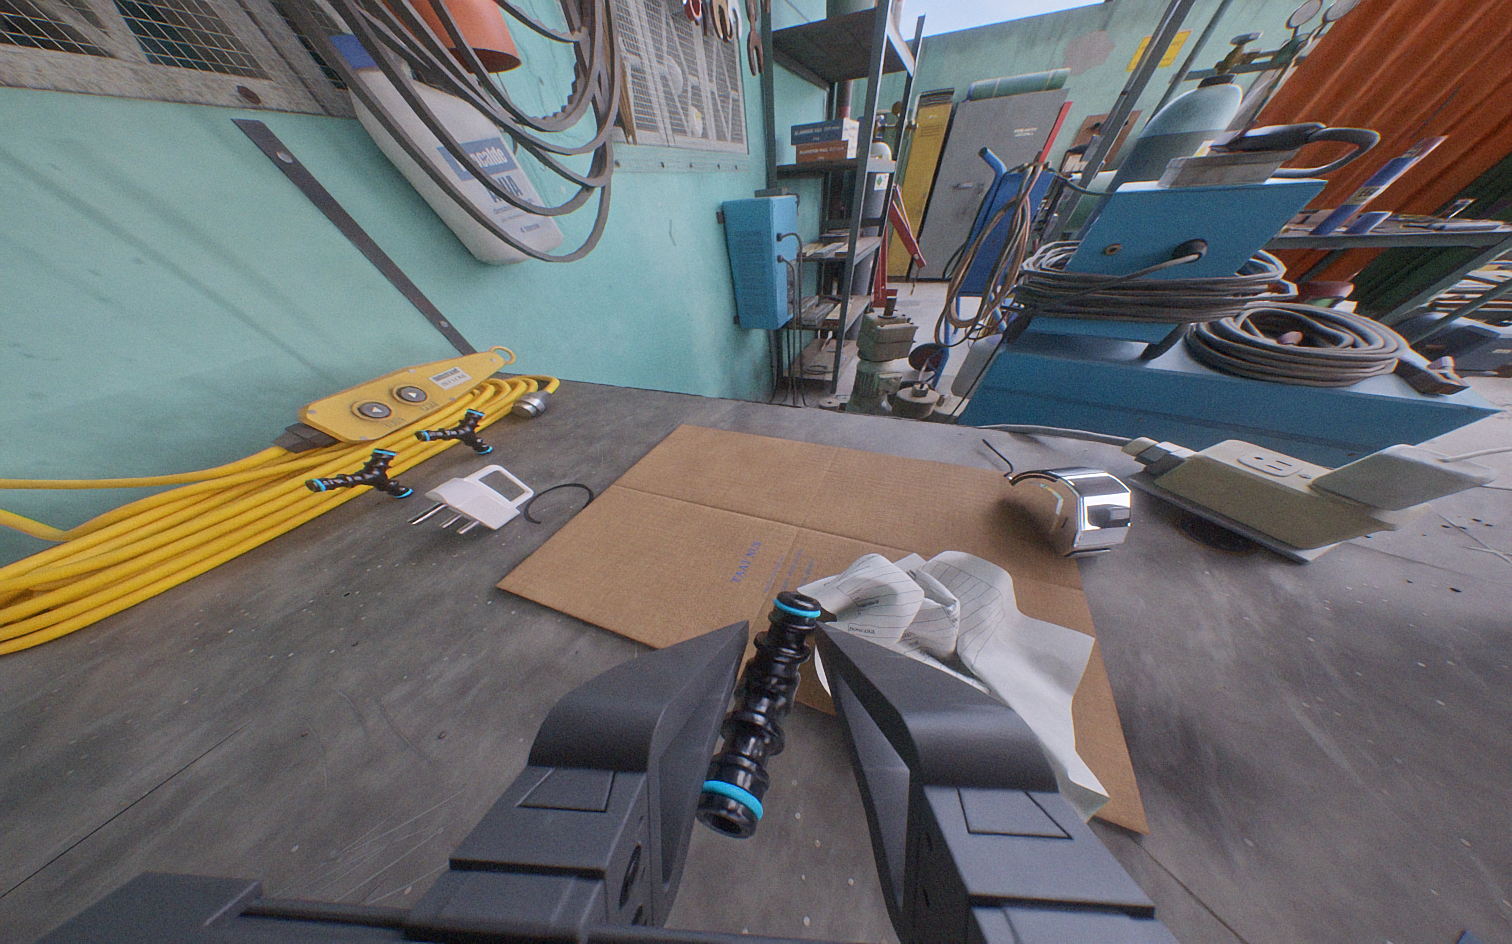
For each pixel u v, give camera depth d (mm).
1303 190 499
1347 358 606
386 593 272
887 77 3338
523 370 738
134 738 204
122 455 372
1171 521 278
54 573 252
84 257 327
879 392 1527
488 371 466
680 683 65
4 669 242
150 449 385
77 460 352
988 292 1230
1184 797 158
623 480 357
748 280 1350
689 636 226
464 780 179
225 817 173
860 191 1327
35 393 325
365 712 207
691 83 921
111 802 181
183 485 411
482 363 460
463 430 386
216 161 370
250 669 231
